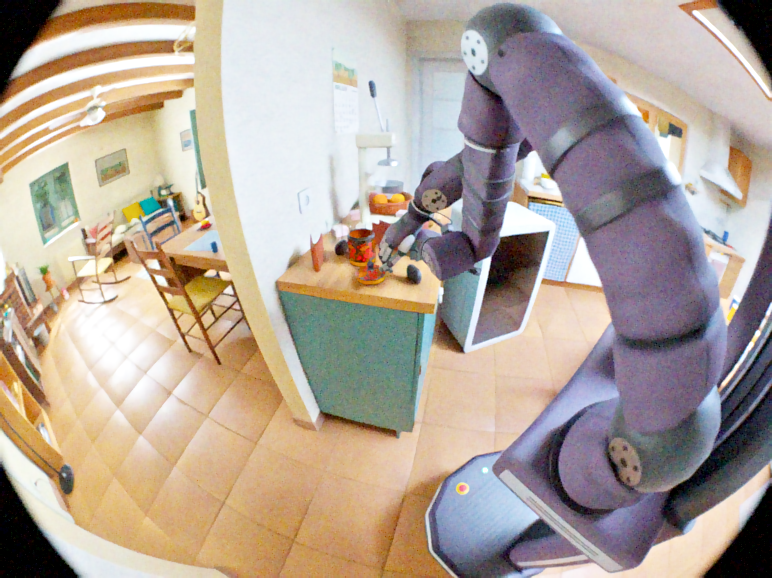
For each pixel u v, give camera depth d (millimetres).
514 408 1321
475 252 461
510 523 628
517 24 121
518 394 1398
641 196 99
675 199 89
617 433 135
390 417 1103
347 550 718
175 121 3330
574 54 107
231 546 623
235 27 386
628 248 114
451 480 818
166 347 1642
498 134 239
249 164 621
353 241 831
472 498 744
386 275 832
